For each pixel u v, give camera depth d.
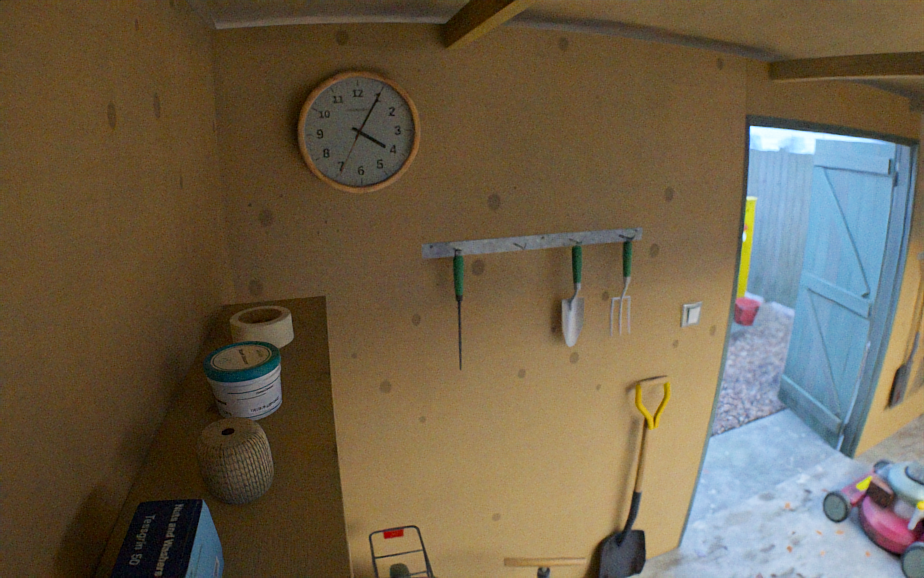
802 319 2.872
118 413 0.452
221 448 0.420
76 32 0.386
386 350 1.342
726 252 1.591
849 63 1.155
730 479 2.385
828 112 1.598
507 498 1.591
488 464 1.531
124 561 0.270
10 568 0.214
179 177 0.772
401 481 1.461
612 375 1.575
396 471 1.447
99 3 0.431
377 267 1.279
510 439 1.528
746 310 4.452
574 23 1.321
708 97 1.426
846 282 2.435
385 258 1.279
